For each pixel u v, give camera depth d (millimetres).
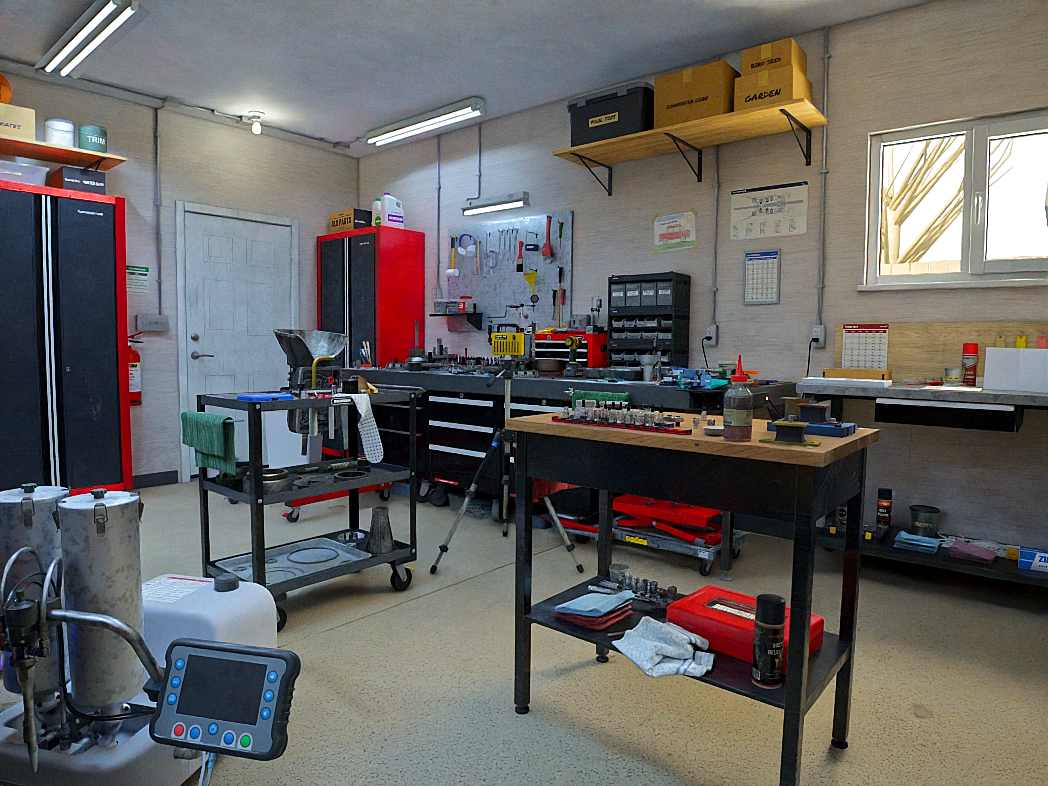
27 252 3728
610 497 2179
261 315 5364
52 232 3838
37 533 1403
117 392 4148
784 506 1382
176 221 4790
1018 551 2712
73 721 1471
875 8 3156
